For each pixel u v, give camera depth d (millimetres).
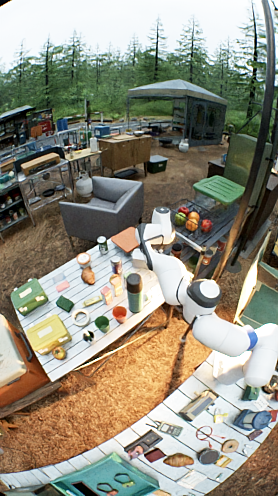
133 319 958
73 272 1165
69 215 1843
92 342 802
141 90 5510
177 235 1188
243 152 1261
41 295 936
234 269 2157
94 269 1186
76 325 898
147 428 555
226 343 518
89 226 1853
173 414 610
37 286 956
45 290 1044
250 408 582
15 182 2061
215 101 5477
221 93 22696
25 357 772
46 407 988
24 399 759
